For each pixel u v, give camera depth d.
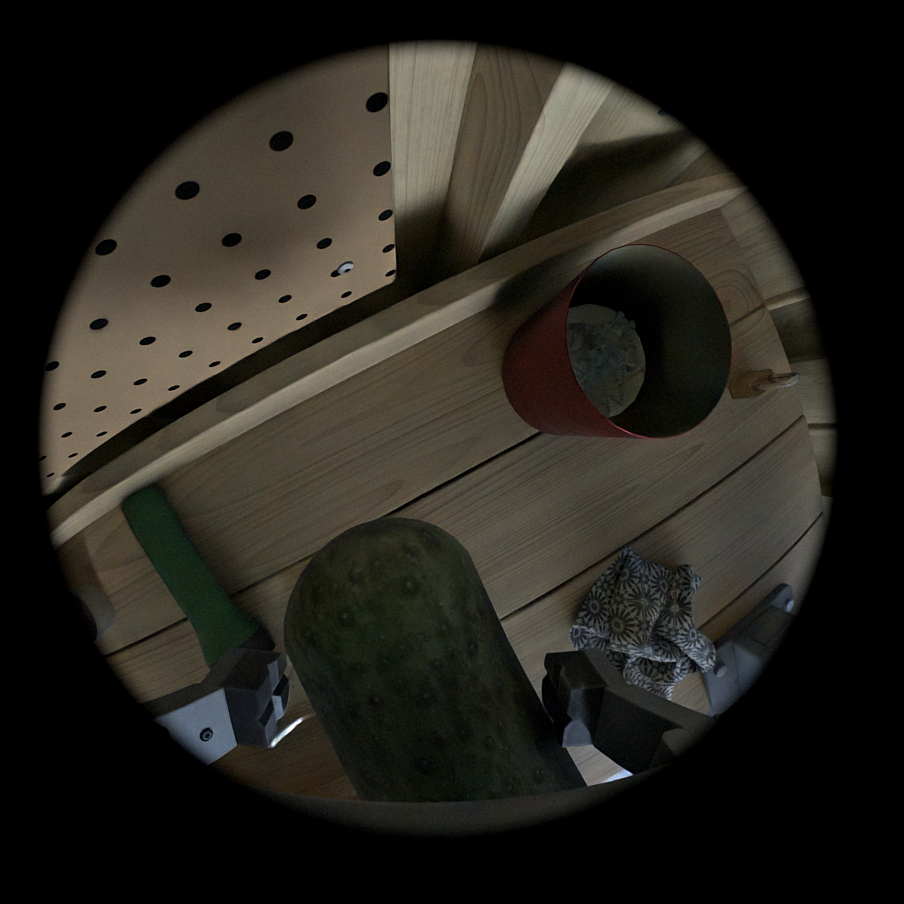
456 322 0.326
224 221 0.087
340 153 0.085
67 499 0.236
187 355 0.145
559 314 0.211
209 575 0.293
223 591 0.299
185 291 0.105
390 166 0.100
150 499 0.281
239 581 0.319
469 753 0.062
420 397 0.330
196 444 0.263
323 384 0.298
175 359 0.142
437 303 0.260
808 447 0.378
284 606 0.324
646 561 0.354
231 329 0.146
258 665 0.077
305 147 0.078
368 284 0.175
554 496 0.345
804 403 0.819
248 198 0.084
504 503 0.341
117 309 0.093
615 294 0.281
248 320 0.147
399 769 0.062
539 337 0.241
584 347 0.273
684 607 0.324
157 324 0.112
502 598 0.343
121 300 0.090
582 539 0.349
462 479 0.336
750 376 0.345
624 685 0.072
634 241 0.347
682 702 0.370
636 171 0.385
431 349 0.330
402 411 0.329
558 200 0.381
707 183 0.280
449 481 0.341
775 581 0.378
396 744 0.063
